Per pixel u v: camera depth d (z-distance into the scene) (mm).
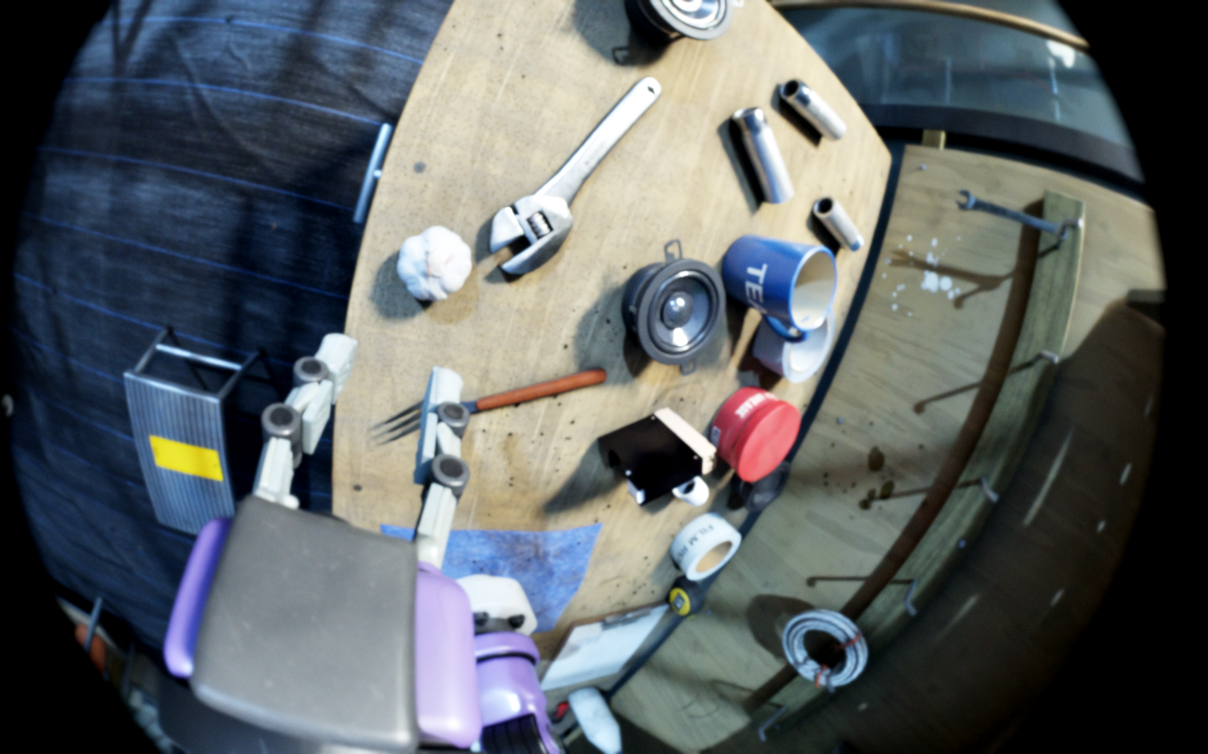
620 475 432
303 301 928
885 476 421
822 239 439
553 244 289
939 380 377
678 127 307
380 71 787
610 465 379
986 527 264
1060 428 201
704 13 231
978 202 289
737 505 582
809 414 2254
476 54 223
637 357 379
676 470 333
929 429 378
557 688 645
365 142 852
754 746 401
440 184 252
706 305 332
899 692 262
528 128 261
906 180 439
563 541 436
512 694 287
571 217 287
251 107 658
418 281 235
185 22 402
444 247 236
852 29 592
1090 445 153
